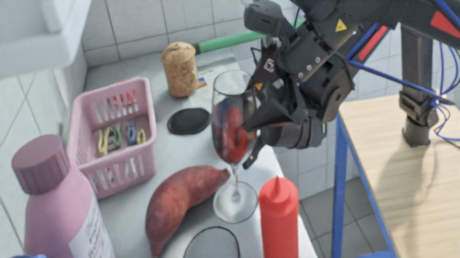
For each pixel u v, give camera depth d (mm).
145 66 1028
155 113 857
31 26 160
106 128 812
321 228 1533
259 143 633
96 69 1022
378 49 1476
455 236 667
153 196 571
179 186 591
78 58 960
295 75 456
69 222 436
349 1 404
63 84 804
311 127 571
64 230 431
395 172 792
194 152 750
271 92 423
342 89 566
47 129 673
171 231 558
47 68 158
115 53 1064
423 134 834
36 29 158
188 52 874
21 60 152
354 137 882
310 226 1543
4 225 508
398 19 394
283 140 529
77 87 906
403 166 805
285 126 526
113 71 1011
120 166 648
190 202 608
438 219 696
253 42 1232
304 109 435
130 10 1034
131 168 662
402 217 702
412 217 701
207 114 835
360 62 590
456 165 804
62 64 160
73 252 444
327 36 442
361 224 1543
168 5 1070
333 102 563
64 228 431
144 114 847
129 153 637
